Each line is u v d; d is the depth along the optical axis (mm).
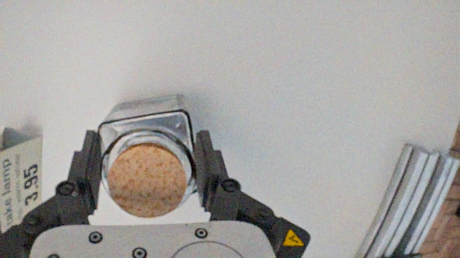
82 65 215
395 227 297
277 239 135
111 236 103
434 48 268
